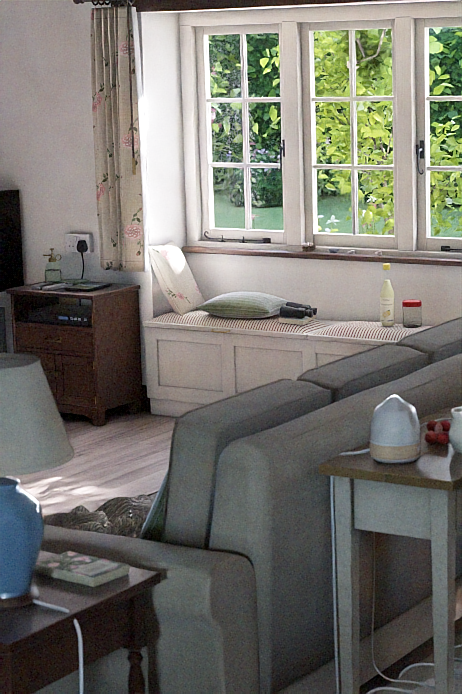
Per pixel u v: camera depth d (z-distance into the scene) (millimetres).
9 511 3433
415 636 4547
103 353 7916
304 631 4027
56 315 8016
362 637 4289
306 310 7682
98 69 7901
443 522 3802
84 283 8094
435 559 3831
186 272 8083
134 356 8124
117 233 8033
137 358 8146
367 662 4323
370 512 3918
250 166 8117
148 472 7070
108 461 7277
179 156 8229
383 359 4610
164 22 8044
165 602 3750
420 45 7515
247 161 8129
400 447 3882
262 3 7513
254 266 8114
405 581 4464
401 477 3812
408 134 7571
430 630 4623
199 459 3907
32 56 8280
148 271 7959
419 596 4548
